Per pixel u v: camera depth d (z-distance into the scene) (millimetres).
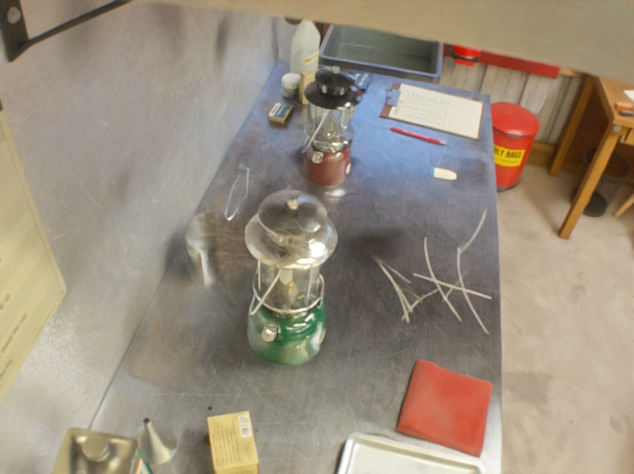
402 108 1768
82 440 714
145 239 1102
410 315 1206
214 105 1367
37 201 703
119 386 1043
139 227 1061
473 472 956
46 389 804
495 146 2775
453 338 1169
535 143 3042
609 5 158
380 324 1185
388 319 1195
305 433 1003
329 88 1304
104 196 893
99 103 813
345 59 2069
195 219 1230
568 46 172
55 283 783
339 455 977
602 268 2589
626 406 2059
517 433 1973
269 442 987
